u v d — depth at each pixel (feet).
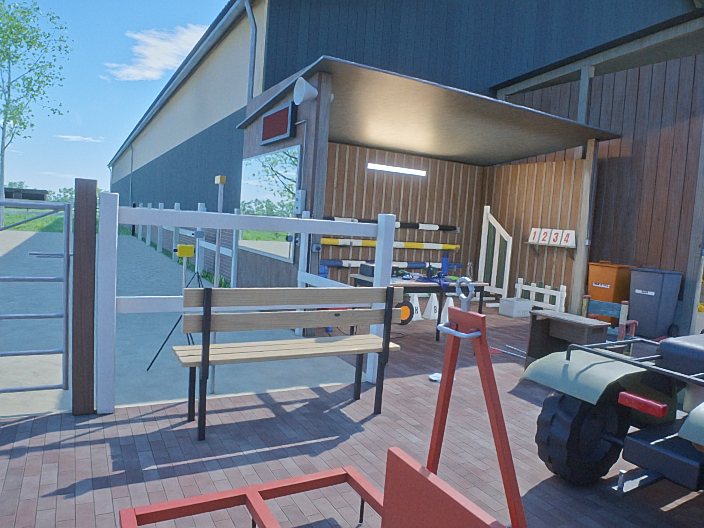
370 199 27.266
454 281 15.782
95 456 7.831
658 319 20.433
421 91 18.176
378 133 24.183
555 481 8.085
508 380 13.627
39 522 6.014
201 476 7.531
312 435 9.319
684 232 21.459
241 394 11.186
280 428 9.526
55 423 8.874
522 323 22.463
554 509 7.227
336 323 9.839
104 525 6.108
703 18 20.558
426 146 26.591
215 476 7.567
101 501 6.621
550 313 13.527
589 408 7.646
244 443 8.772
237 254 24.282
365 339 11.009
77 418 9.180
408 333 18.803
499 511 7.113
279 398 11.119
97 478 7.189
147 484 7.165
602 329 12.545
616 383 7.912
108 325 9.352
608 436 7.673
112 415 9.466
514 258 28.774
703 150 20.582
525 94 29.557
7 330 14.886
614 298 22.185
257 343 10.002
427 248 28.888
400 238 28.548
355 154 26.489
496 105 19.501
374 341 10.880
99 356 9.330
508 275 29.128
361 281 15.527
